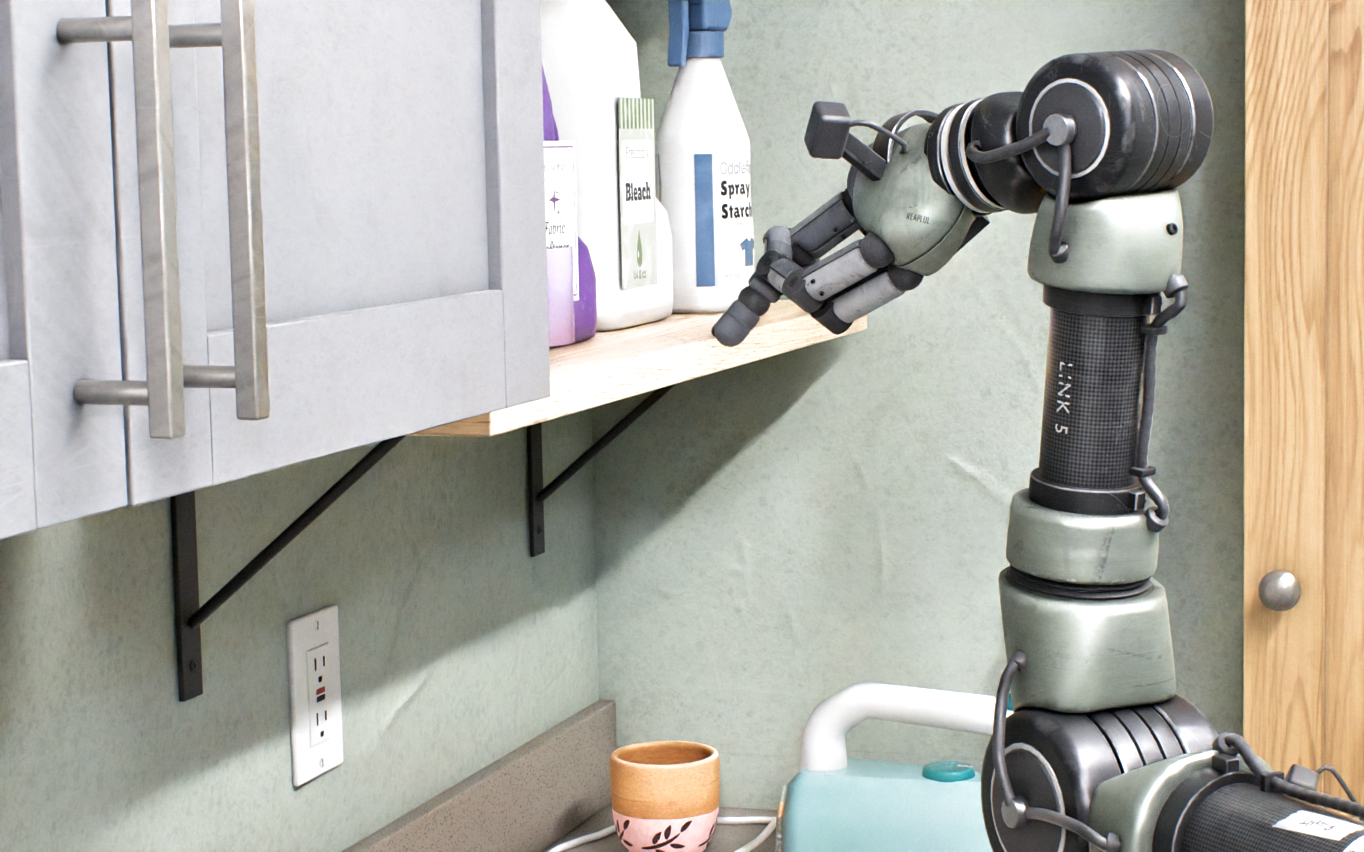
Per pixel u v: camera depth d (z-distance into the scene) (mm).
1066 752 1263
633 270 1852
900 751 2210
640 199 1865
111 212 934
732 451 2230
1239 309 2075
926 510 2179
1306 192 1906
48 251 895
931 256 1327
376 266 1161
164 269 893
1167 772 1219
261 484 1694
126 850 1541
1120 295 1259
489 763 2064
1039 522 1288
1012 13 2109
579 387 1519
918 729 2202
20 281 883
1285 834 1152
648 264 1886
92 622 1501
